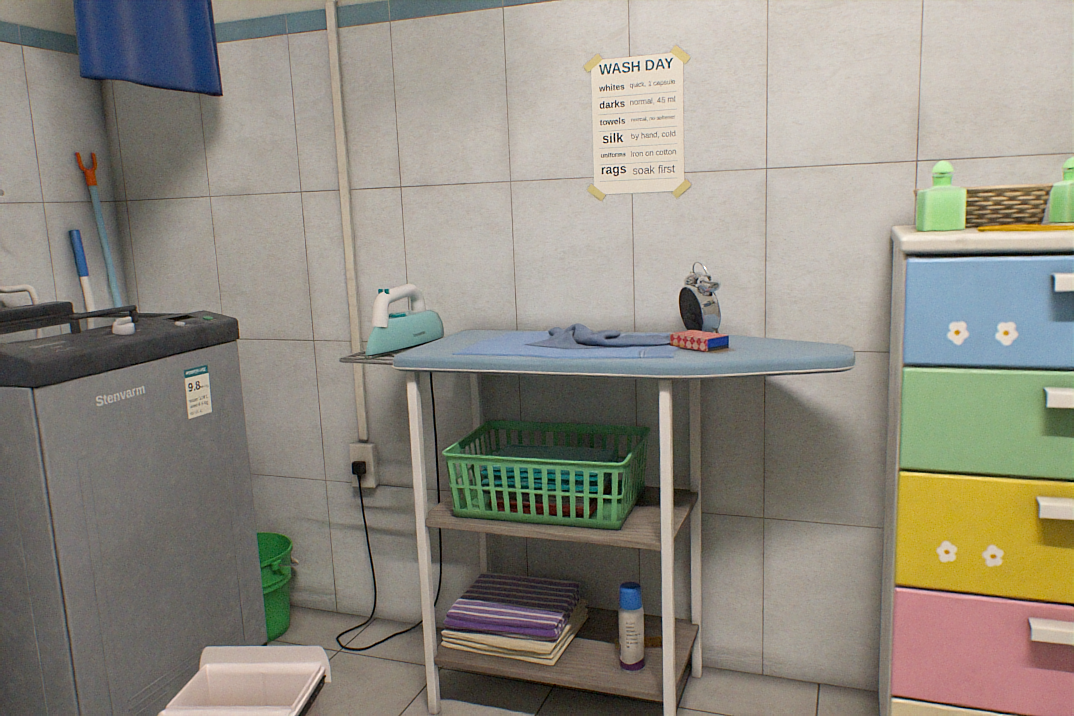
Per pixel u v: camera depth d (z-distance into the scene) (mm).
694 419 1983
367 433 2358
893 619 1518
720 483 2047
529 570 2268
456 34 2074
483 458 1852
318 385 2394
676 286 2000
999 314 1370
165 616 1871
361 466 2327
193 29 2132
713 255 1958
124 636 1766
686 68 1905
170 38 2050
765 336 1950
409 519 2370
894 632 1518
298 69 2239
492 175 2107
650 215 1991
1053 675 1439
